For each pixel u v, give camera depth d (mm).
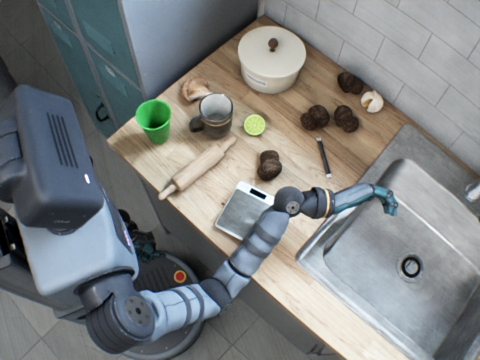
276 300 906
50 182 427
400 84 1039
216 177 1013
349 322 872
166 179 1008
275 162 977
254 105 1102
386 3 884
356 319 875
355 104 1113
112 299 602
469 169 1039
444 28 809
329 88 1132
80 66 1411
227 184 1006
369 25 975
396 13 884
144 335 601
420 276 1083
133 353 1455
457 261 1101
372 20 956
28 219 429
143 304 635
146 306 639
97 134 2094
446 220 1079
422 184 1066
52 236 616
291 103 1108
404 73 1001
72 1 997
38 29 2418
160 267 1599
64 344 1651
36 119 463
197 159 987
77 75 1546
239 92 1118
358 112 1102
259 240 822
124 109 1366
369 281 1079
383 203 892
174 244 1865
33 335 1656
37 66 2286
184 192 995
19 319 1682
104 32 987
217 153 996
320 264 926
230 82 1132
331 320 875
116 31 924
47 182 424
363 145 1060
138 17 863
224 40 1219
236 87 1125
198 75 1140
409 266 1093
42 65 2288
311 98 1116
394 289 1069
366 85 1142
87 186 476
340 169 1029
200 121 1032
